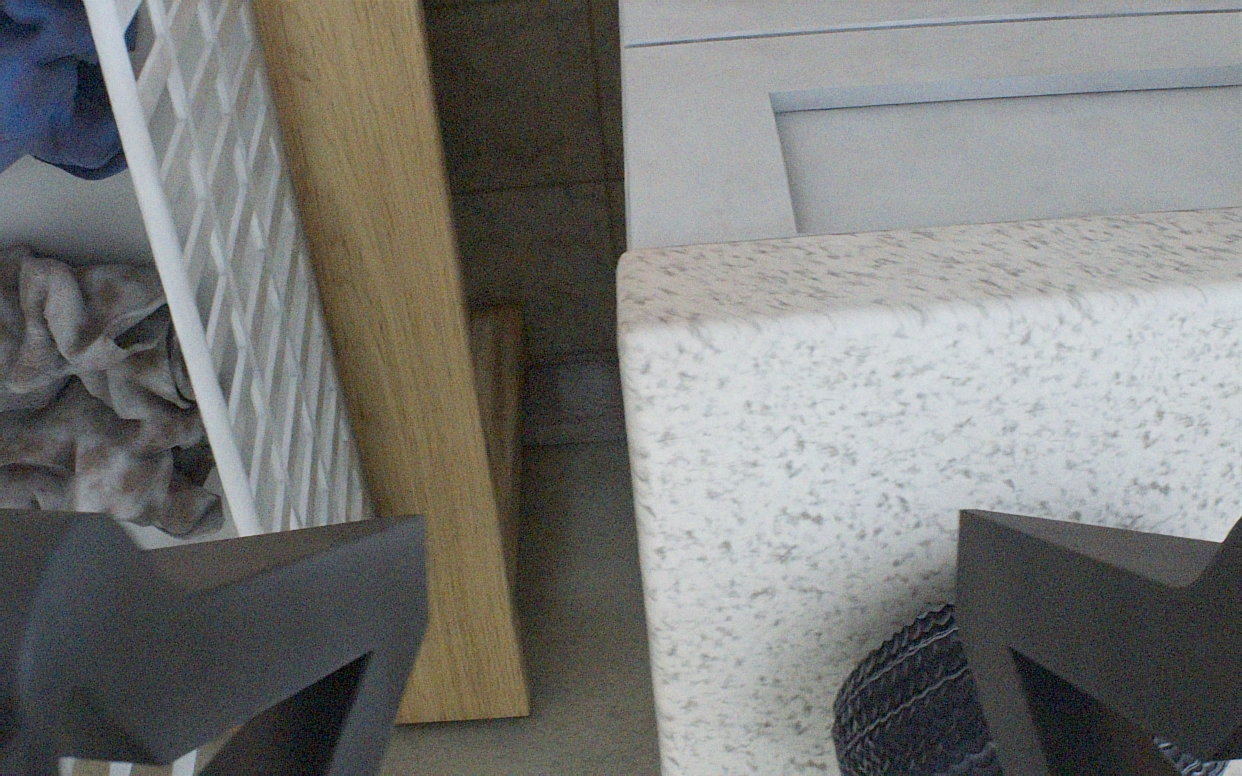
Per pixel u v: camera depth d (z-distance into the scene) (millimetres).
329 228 890
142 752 97
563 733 1096
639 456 340
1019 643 135
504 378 1294
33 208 874
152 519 928
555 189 1328
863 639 368
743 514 348
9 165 796
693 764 388
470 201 1333
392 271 905
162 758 99
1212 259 329
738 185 423
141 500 892
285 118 854
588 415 1360
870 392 332
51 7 758
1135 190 418
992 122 453
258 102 844
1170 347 327
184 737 102
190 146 644
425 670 1064
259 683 115
